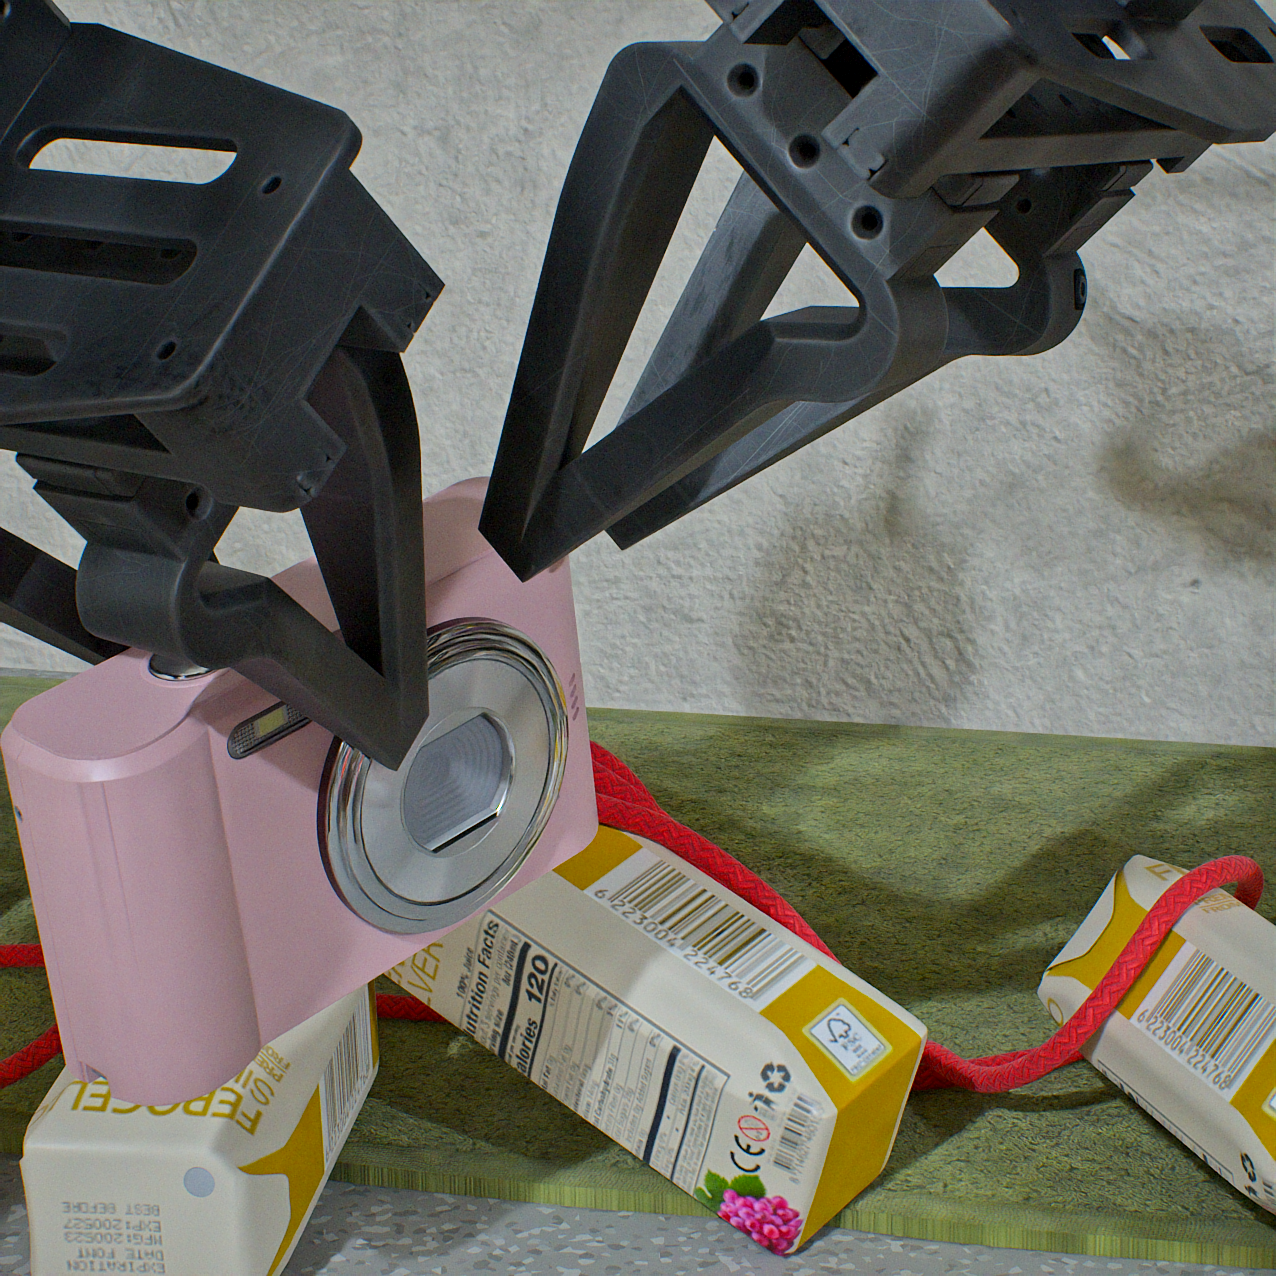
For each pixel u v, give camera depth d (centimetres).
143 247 44.2
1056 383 90.9
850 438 92.8
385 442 46.8
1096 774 88.1
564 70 92.4
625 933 61.5
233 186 41.3
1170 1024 61.9
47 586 50.5
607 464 46.6
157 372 39.9
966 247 90.7
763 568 94.4
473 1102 67.8
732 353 44.7
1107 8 43.9
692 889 62.6
